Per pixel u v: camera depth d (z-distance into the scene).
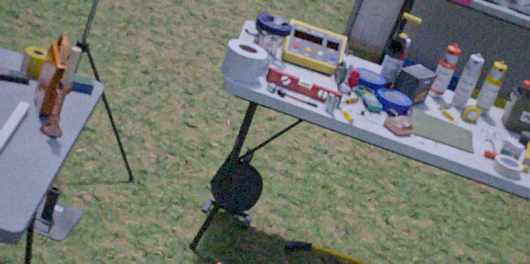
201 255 6.117
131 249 5.967
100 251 5.878
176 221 6.307
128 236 6.050
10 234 4.266
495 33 8.786
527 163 5.985
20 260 5.625
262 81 5.909
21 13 7.775
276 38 6.144
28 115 4.955
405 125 5.889
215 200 6.464
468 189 7.649
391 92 6.130
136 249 5.980
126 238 6.019
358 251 6.616
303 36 6.241
